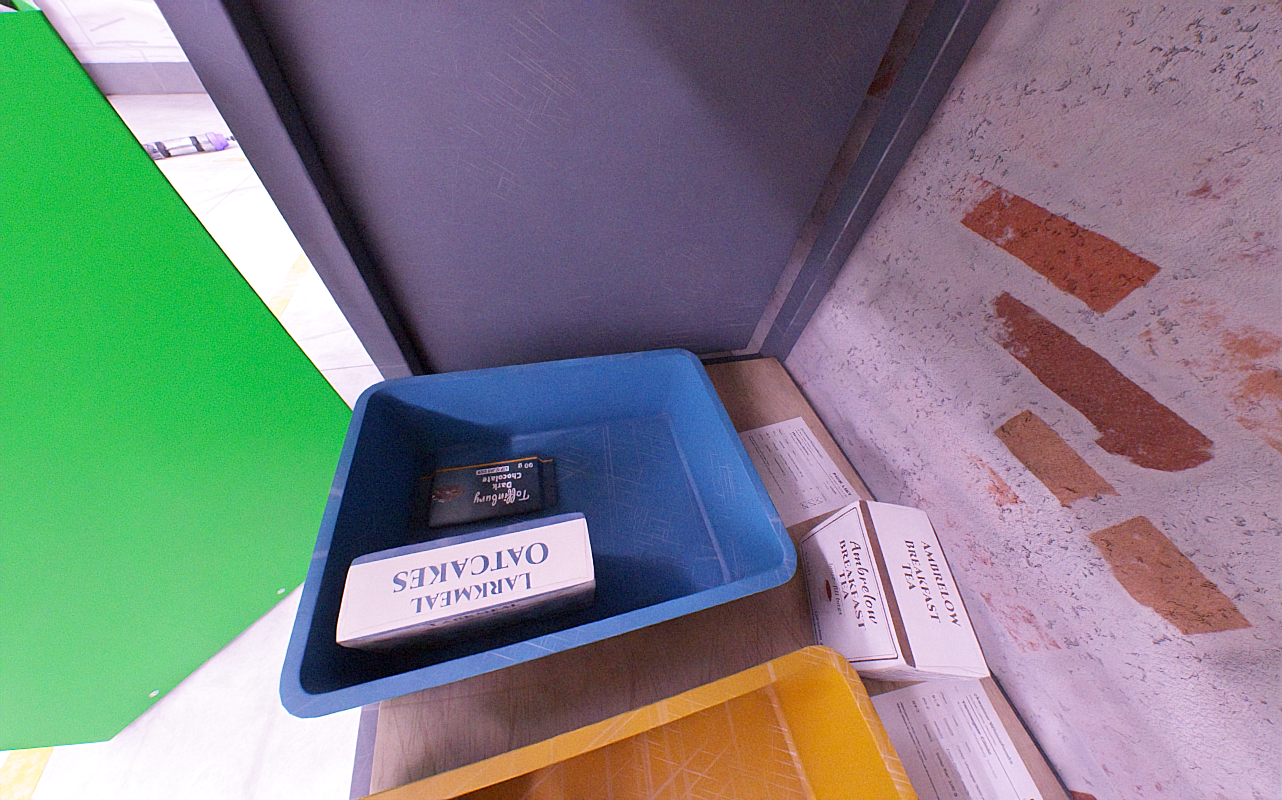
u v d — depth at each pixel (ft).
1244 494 0.778
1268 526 0.748
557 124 1.118
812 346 2.172
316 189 0.980
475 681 1.067
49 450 0.783
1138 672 0.976
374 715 1.030
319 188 0.994
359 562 0.873
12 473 0.748
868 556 1.043
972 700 1.151
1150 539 0.945
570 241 1.435
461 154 1.114
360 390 2.423
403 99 0.975
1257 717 0.771
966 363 1.360
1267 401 0.739
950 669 0.854
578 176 1.254
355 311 1.286
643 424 1.737
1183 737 0.894
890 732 1.081
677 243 1.565
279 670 1.452
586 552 0.951
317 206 1.007
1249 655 0.797
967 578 1.454
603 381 1.497
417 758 0.944
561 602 1.003
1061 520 1.144
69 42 5.622
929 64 1.131
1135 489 0.976
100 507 0.912
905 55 1.417
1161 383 0.906
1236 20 0.688
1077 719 1.127
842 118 1.316
